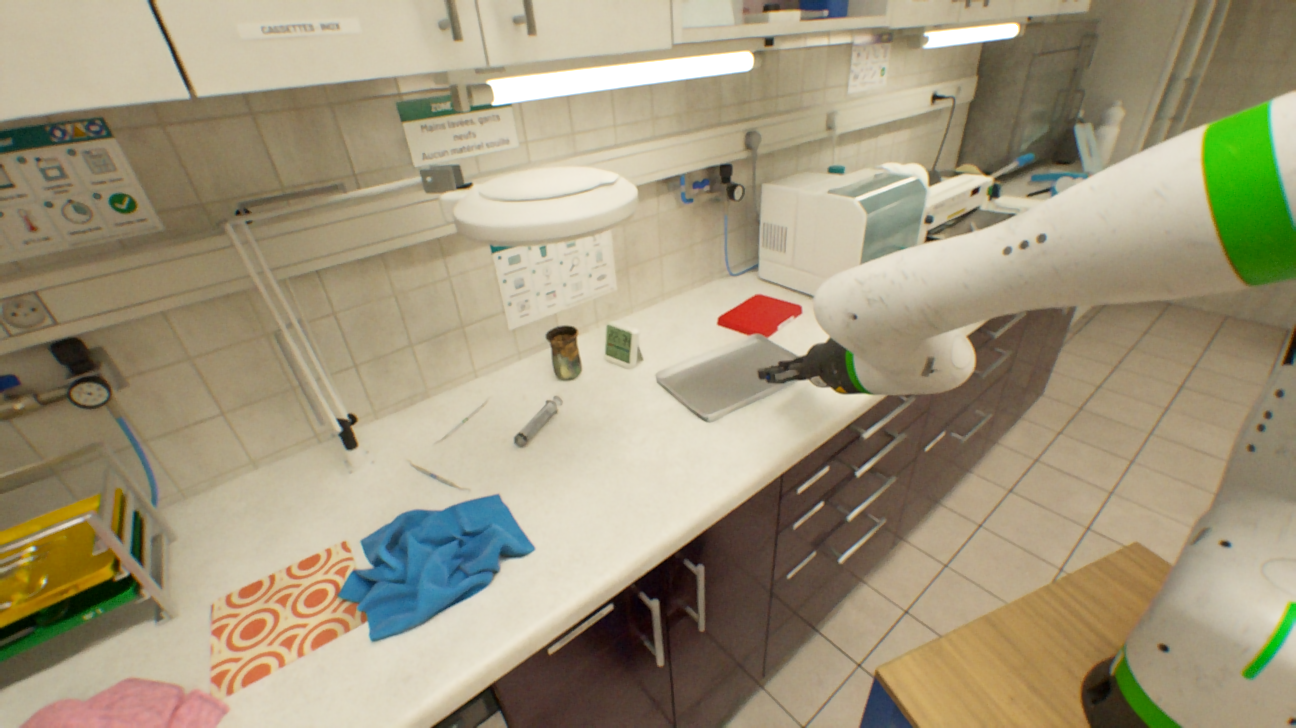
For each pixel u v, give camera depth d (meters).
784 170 1.559
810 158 1.612
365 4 0.549
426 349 1.080
